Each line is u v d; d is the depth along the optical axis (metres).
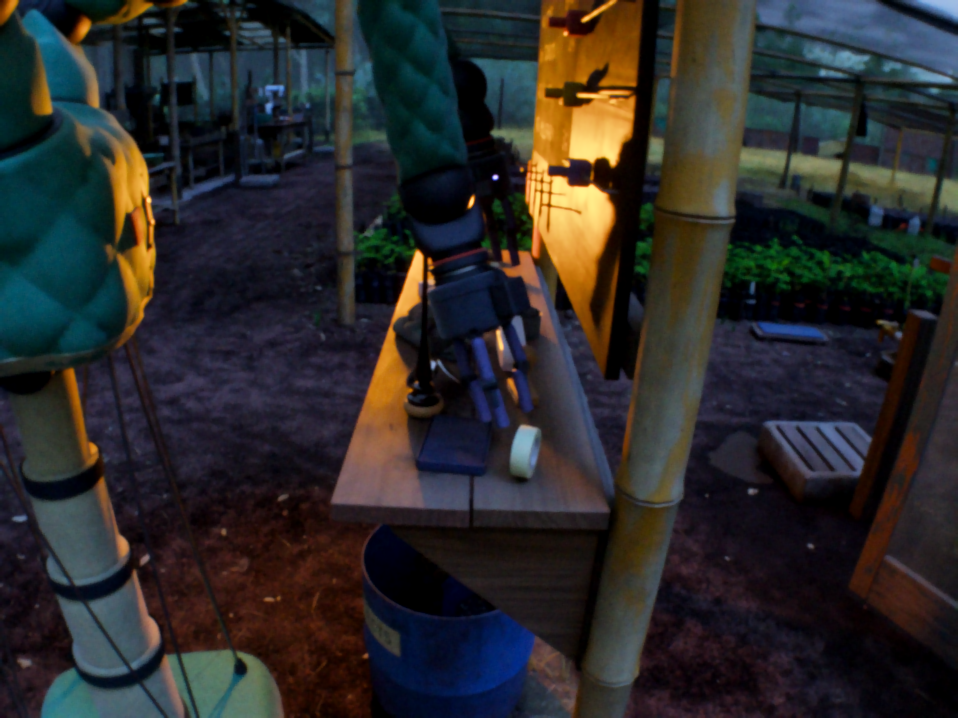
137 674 0.994
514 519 0.665
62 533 0.878
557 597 0.744
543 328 1.157
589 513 0.661
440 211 0.654
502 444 0.780
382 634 1.293
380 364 0.984
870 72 6.811
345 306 3.693
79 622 0.935
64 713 1.129
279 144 9.995
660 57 9.348
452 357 1.006
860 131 7.317
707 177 0.513
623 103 0.603
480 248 0.675
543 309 1.254
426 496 0.676
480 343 0.663
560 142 1.044
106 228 0.677
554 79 1.137
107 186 0.666
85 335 0.691
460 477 0.711
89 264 0.663
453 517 0.661
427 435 0.780
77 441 0.869
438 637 1.223
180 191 7.717
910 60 4.984
